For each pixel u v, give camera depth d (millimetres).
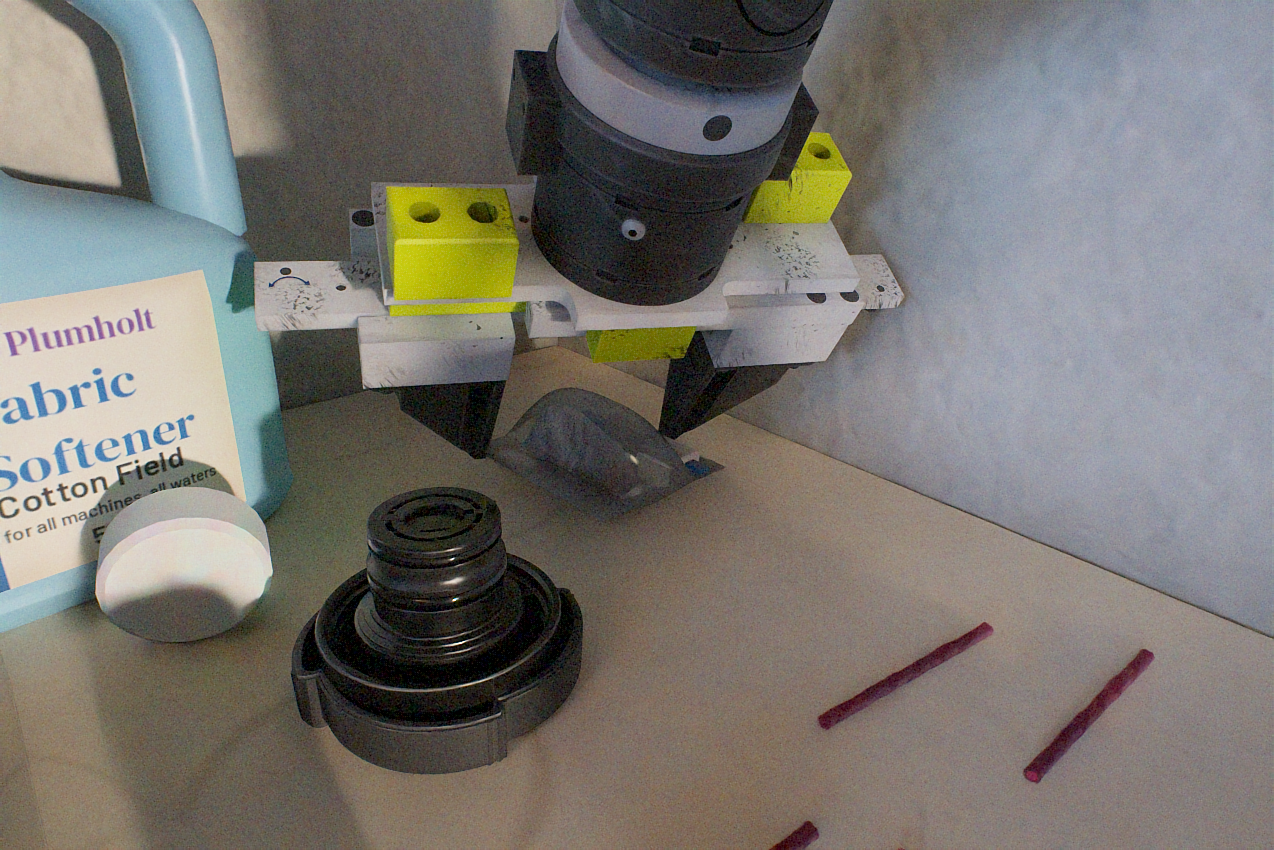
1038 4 251
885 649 235
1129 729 210
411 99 370
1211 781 195
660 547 279
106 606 211
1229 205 229
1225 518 249
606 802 184
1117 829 182
